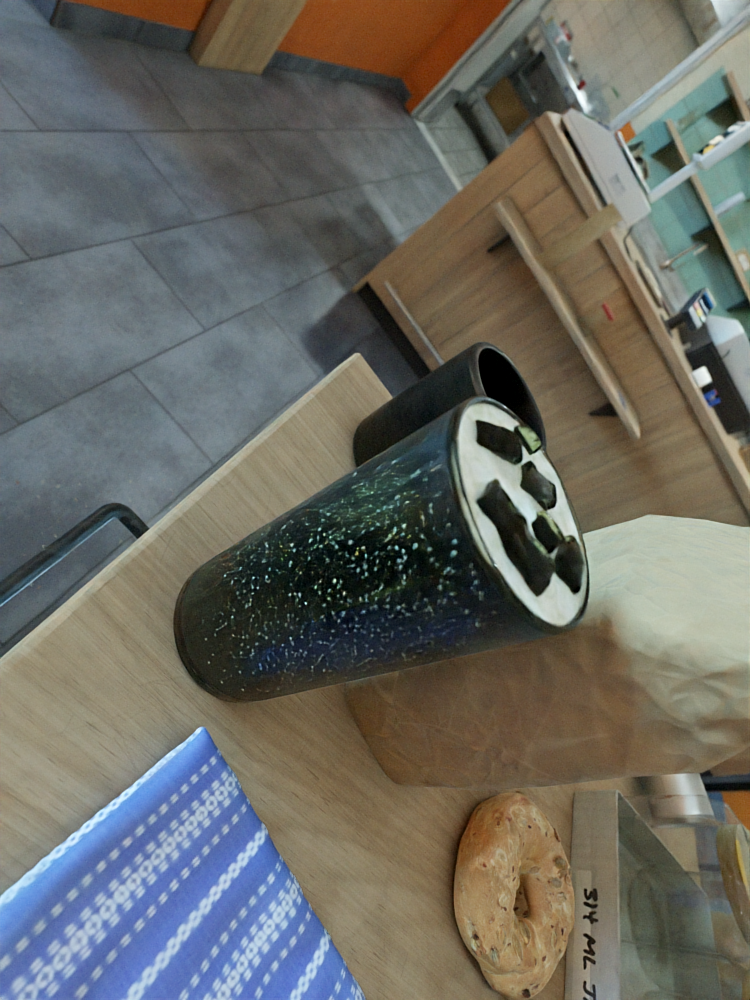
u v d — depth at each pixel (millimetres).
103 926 157
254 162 1965
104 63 1557
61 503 1009
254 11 1887
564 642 194
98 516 305
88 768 178
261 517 275
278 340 1681
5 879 154
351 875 236
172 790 182
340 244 2224
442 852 281
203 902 179
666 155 3331
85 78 1477
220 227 1675
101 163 1403
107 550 1042
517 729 213
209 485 258
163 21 1721
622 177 1731
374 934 234
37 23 1421
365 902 236
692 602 183
